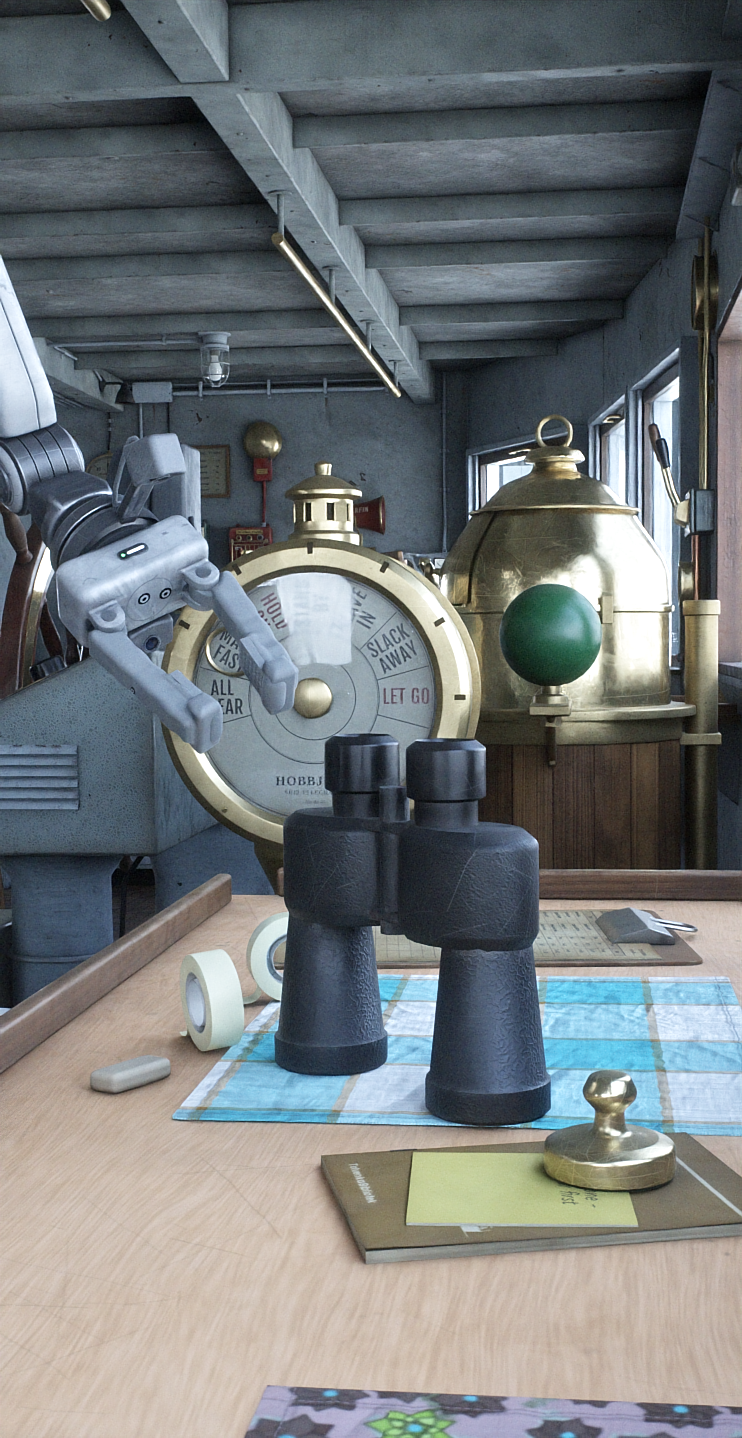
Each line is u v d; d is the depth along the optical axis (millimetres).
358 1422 501
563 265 5654
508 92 3851
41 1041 974
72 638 3427
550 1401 514
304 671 1803
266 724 1812
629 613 3128
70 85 3343
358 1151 768
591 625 2854
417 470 7922
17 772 2141
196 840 3292
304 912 890
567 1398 517
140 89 3330
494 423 7638
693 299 4764
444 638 1770
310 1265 629
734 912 1419
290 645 1804
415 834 825
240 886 3318
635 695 3145
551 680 2875
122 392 7648
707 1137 785
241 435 8013
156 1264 632
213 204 4817
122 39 3326
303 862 888
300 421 7975
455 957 808
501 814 3128
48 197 4724
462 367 7772
